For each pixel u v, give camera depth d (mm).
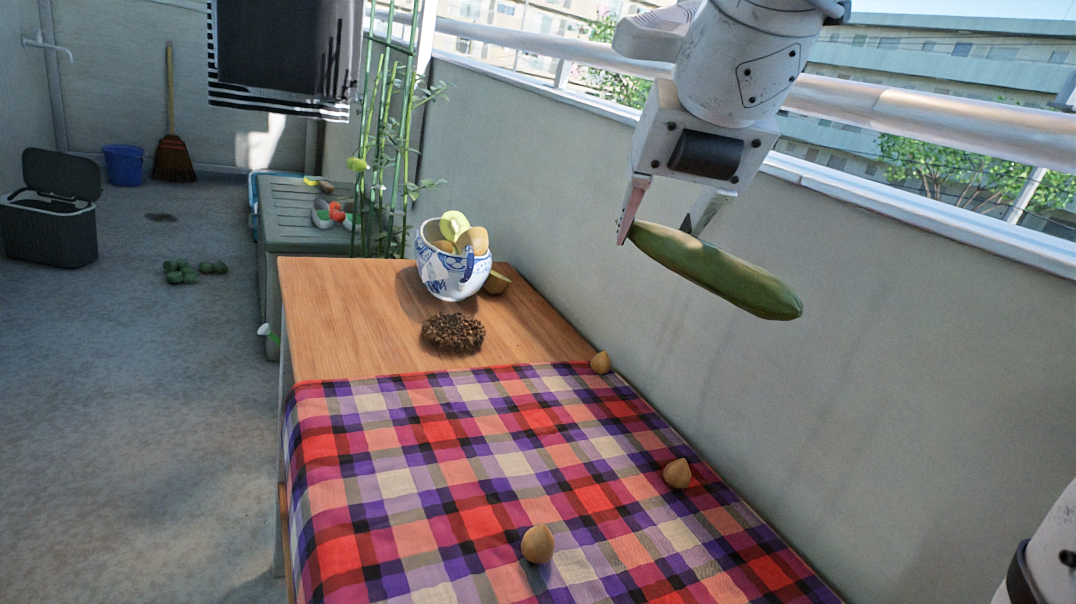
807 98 619
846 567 527
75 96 2992
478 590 441
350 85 1644
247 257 2609
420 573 444
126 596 1100
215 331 2001
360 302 845
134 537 1217
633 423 702
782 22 293
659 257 441
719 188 409
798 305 372
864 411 511
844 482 528
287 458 583
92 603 1075
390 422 604
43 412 1486
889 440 492
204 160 3396
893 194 561
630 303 813
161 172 3216
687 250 420
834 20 298
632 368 809
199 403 1644
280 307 1827
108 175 3205
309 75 1574
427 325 788
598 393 749
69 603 1066
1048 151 437
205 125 3316
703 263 409
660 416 730
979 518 433
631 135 810
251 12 1446
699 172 375
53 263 2154
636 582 481
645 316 783
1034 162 452
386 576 435
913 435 474
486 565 464
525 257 1105
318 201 2019
